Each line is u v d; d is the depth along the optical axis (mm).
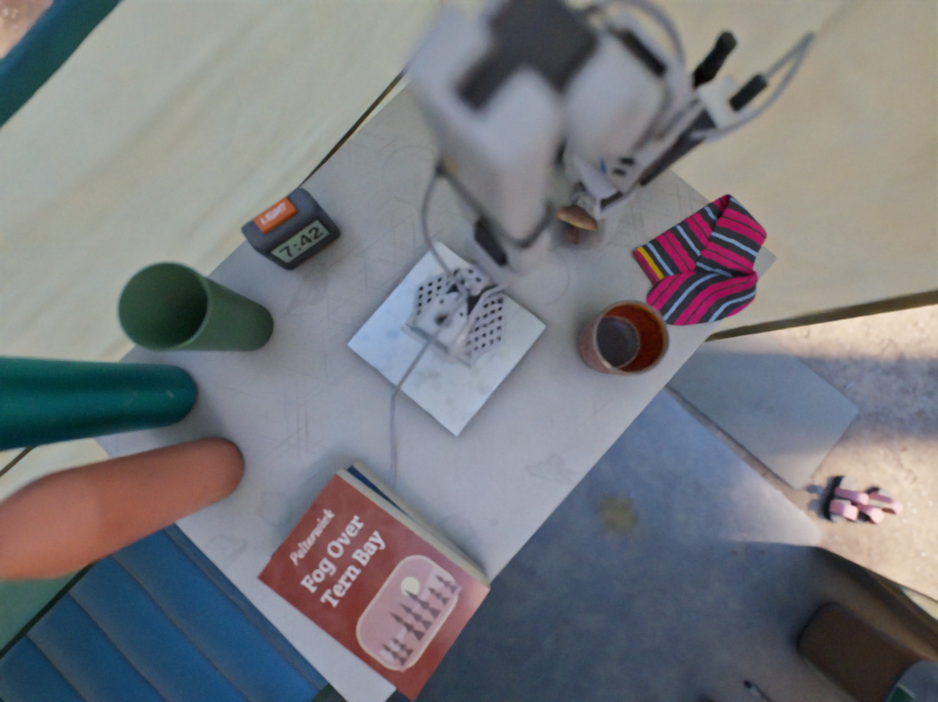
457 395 324
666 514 1172
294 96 407
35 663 689
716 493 1178
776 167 369
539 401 340
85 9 216
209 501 294
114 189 316
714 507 1174
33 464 547
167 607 699
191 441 307
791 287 468
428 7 502
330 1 358
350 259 353
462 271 258
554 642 1133
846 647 1020
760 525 1168
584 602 1145
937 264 334
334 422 338
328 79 434
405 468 333
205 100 324
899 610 1087
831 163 332
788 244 423
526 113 86
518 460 334
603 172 241
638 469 1186
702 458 1189
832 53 279
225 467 306
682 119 171
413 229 356
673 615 1141
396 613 284
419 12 493
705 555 1159
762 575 1153
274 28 328
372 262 353
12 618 882
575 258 353
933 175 287
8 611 846
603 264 353
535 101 85
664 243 352
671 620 1140
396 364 326
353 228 356
